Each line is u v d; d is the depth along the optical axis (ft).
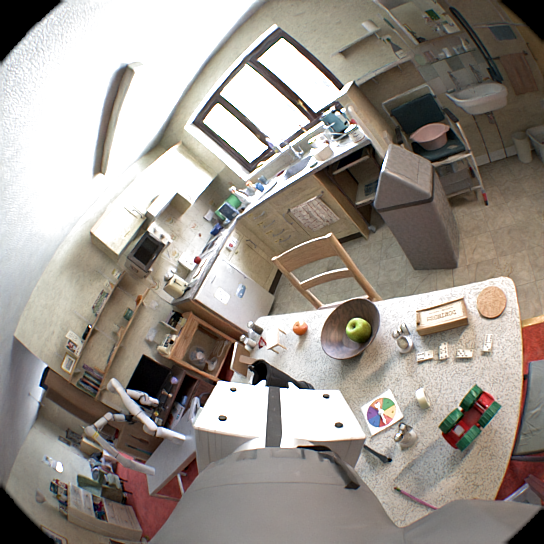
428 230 3.933
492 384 1.128
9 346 3.258
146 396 5.096
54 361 4.619
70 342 4.925
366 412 1.841
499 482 0.497
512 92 2.267
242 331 7.898
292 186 6.518
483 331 1.450
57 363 4.686
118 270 7.013
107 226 6.086
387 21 2.606
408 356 1.919
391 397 1.768
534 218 2.872
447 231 3.794
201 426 0.406
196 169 8.727
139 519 4.882
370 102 5.017
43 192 2.879
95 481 6.303
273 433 0.407
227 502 0.168
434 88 3.839
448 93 3.602
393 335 1.862
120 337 6.482
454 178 4.378
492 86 2.447
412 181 3.365
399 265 5.691
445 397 1.402
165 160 7.789
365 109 4.219
